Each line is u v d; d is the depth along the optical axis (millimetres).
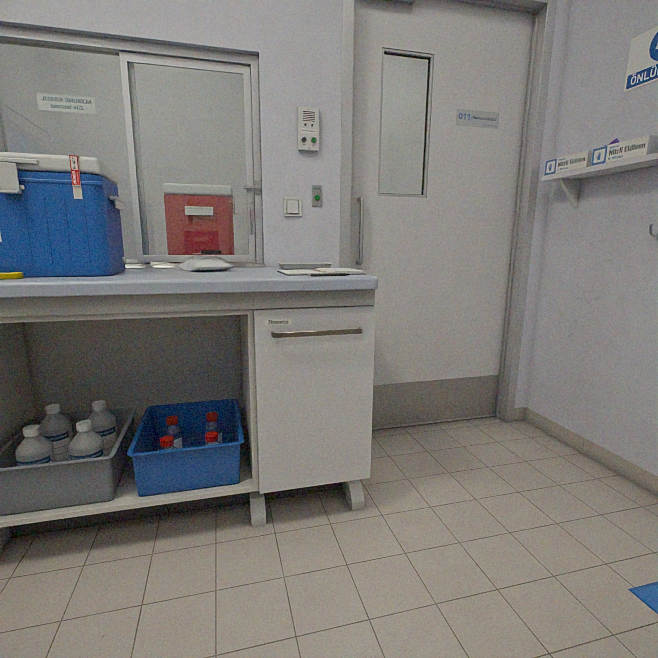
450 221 2107
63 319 1157
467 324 2253
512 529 1467
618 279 1790
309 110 1737
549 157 2092
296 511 1559
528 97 2056
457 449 2039
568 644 1046
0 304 1101
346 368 1385
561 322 2099
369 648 1032
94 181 1202
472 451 2020
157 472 1338
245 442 1720
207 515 1533
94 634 1065
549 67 1992
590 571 1280
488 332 2298
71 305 1145
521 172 2127
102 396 1711
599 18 1820
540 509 1579
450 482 1755
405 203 2027
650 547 1384
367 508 1579
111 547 1369
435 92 1956
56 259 1214
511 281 2242
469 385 2334
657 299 1634
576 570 1284
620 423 1811
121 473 1441
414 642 1048
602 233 1853
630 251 1732
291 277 1264
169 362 1752
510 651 1027
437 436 2175
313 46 1712
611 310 1828
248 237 1839
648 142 1515
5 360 1436
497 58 1999
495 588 1215
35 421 1551
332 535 1432
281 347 1313
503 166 2121
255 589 1206
